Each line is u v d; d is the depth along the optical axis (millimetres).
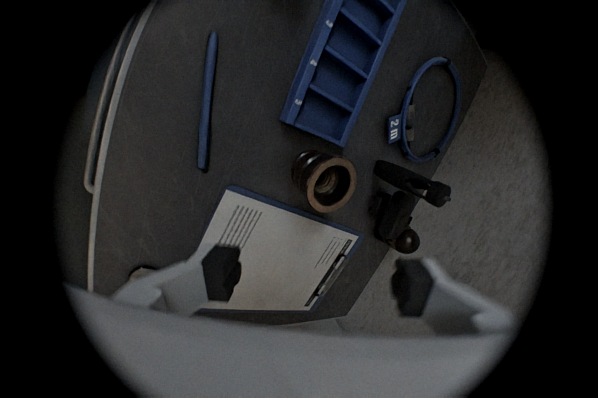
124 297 57
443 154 485
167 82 205
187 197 267
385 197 419
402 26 293
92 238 234
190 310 78
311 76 247
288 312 471
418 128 406
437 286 71
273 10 217
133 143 214
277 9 218
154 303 58
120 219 239
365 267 541
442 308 70
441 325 70
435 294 72
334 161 239
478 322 53
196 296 79
